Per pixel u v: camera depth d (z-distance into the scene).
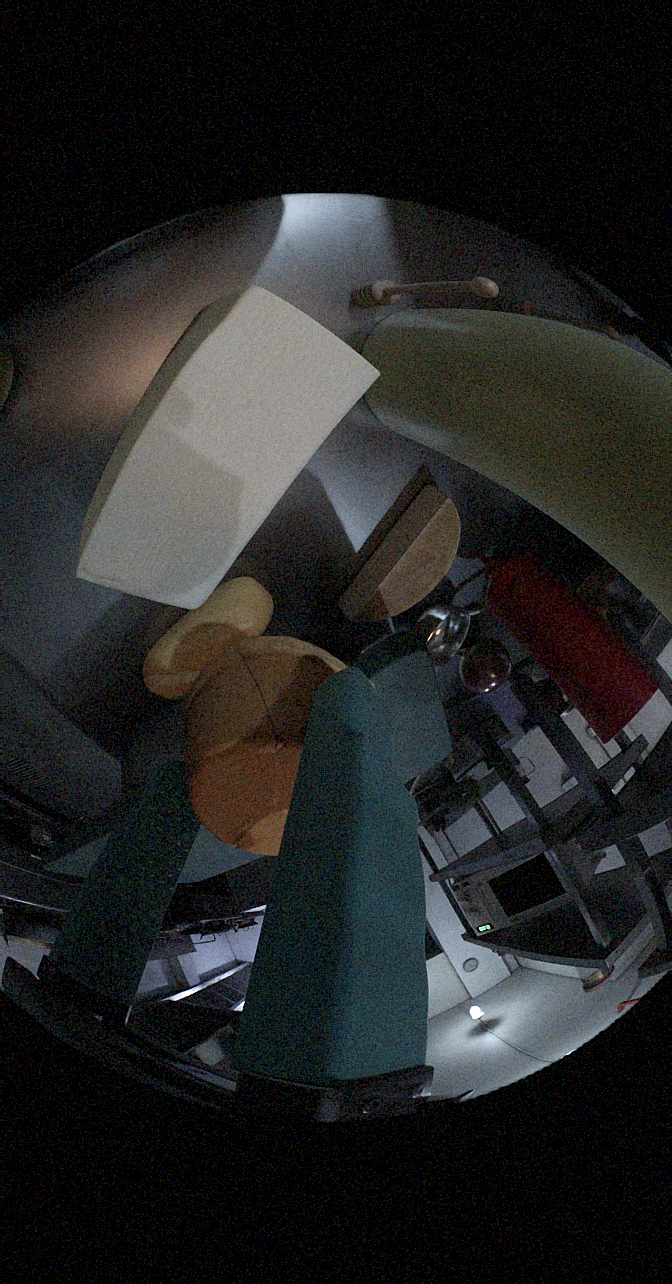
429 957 3.227
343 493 0.244
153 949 2.482
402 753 0.347
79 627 0.225
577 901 0.448
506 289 0.124
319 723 0.076
